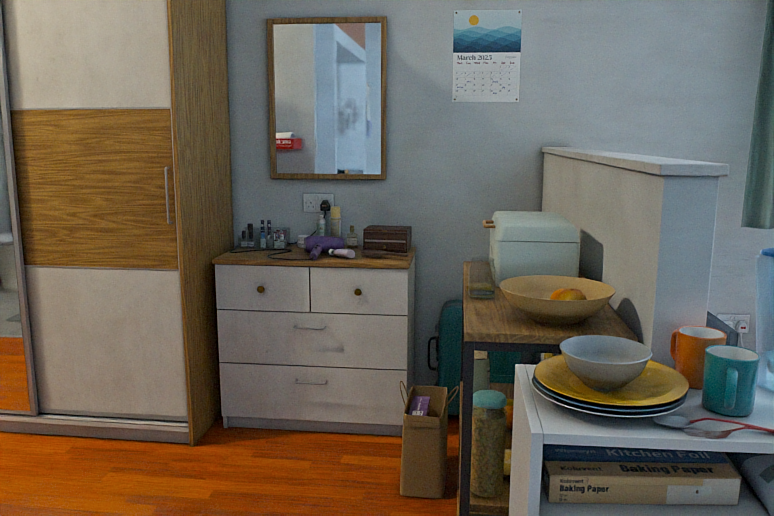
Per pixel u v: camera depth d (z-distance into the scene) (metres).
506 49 2.976
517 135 3.039
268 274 2.831
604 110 2.977
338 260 2.814
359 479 2.560
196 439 2.849
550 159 2.808
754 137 2.825
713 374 1.060
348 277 2.795
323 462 2.693
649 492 1.084
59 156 2.702
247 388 2.936
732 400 1.013
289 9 3.050
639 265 1.386
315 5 3.034
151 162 2.663
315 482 2.536
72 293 2.805
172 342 2.794
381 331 2.821
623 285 1.517
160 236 2.715
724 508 1.073
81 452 2.759
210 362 2.996
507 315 1.505
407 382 2.876
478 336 1.375
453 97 3.039
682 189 1.231
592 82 2.962
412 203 3.147
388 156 3.120
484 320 1.464
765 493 1.072
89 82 2.633
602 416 1.058
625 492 1.085
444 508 2.360
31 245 2.786
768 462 1.110
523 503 1.085
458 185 3.108
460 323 2.938
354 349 2.849
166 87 2.603
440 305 3.220
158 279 2.750
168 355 2.807
